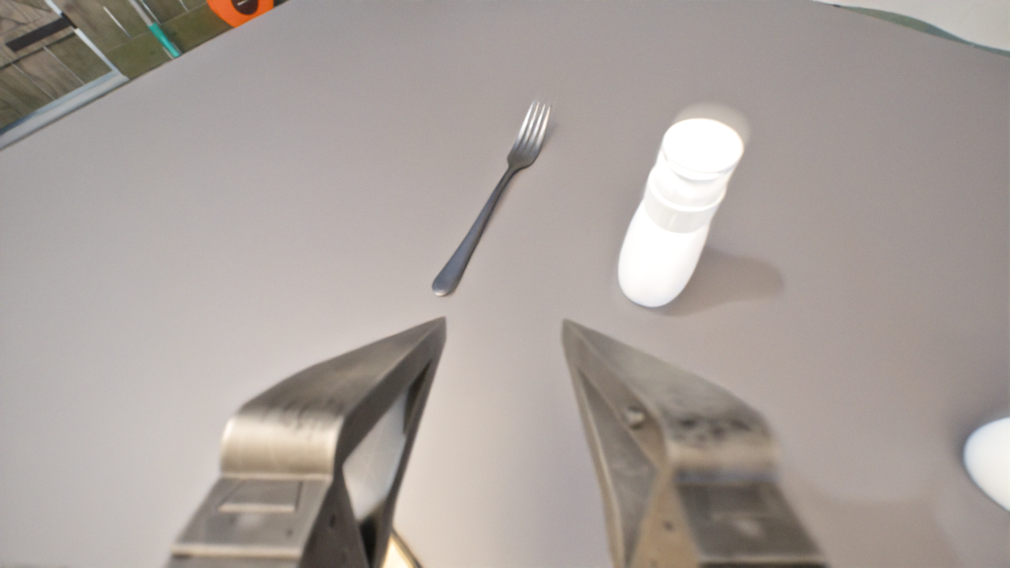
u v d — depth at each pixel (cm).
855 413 23.5
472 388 26.5
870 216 30.3
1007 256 27.6
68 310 33.1
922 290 26.9
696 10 46.7
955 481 21.3
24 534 24.4
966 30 39.4
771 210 31.4
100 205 39.4
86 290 34.0
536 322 28.5
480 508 22.9
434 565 21.7
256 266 33.5
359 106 43.4
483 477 23.7
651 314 28.0
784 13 44.8
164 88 49.3
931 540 20.2
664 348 26.7
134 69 195.8
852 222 30.2
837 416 23.5
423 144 39.2
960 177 31.3
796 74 39.3
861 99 36.7
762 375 25.2
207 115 45.4
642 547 8.0
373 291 31.1
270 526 6.0
